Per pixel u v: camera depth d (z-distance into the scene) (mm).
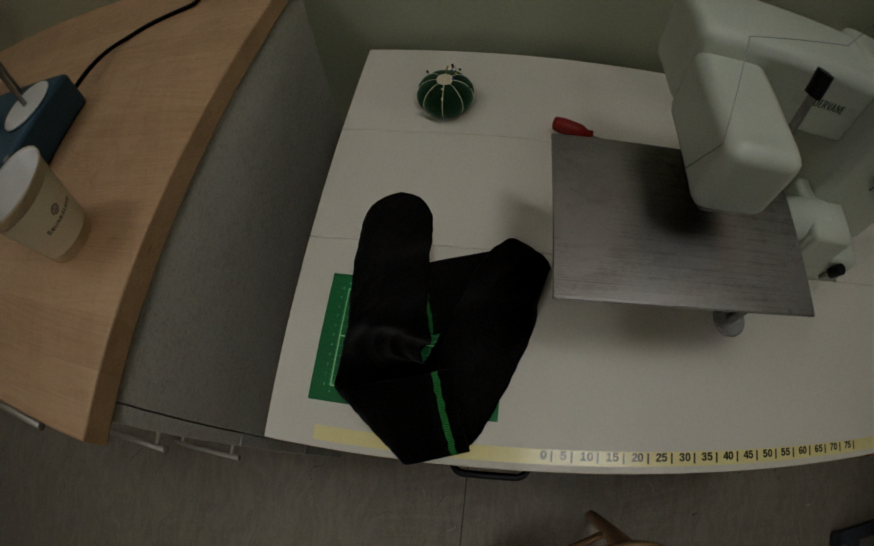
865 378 384
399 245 462
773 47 255
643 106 554
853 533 844
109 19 494
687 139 295
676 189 344
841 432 361
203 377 431
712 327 420
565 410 391
